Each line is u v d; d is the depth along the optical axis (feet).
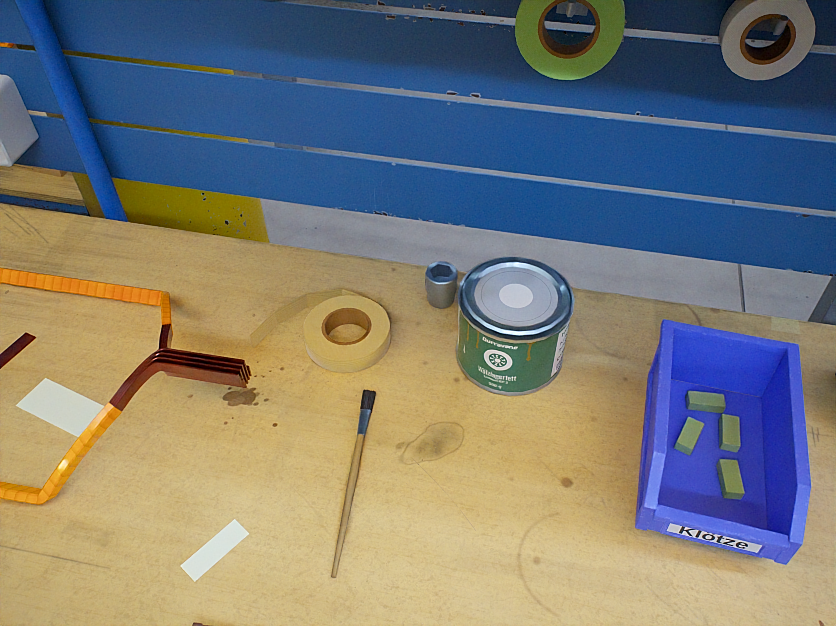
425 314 2.411
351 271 2.545
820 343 2.322
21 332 2.367
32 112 6.978
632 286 6.171
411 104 2.278
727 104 2.070
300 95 2.340
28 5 2.220
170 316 2.222
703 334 2.029
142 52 2.351
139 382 2.001
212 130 2.513
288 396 2.195
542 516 1.935
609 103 2.140
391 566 1.847
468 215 2.542
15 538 1.905
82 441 1.928
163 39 2.301
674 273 6.270
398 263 2.571
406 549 1.876
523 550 1.873
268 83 2.333
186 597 1.800
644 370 2.254
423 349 2.312
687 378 2.177
